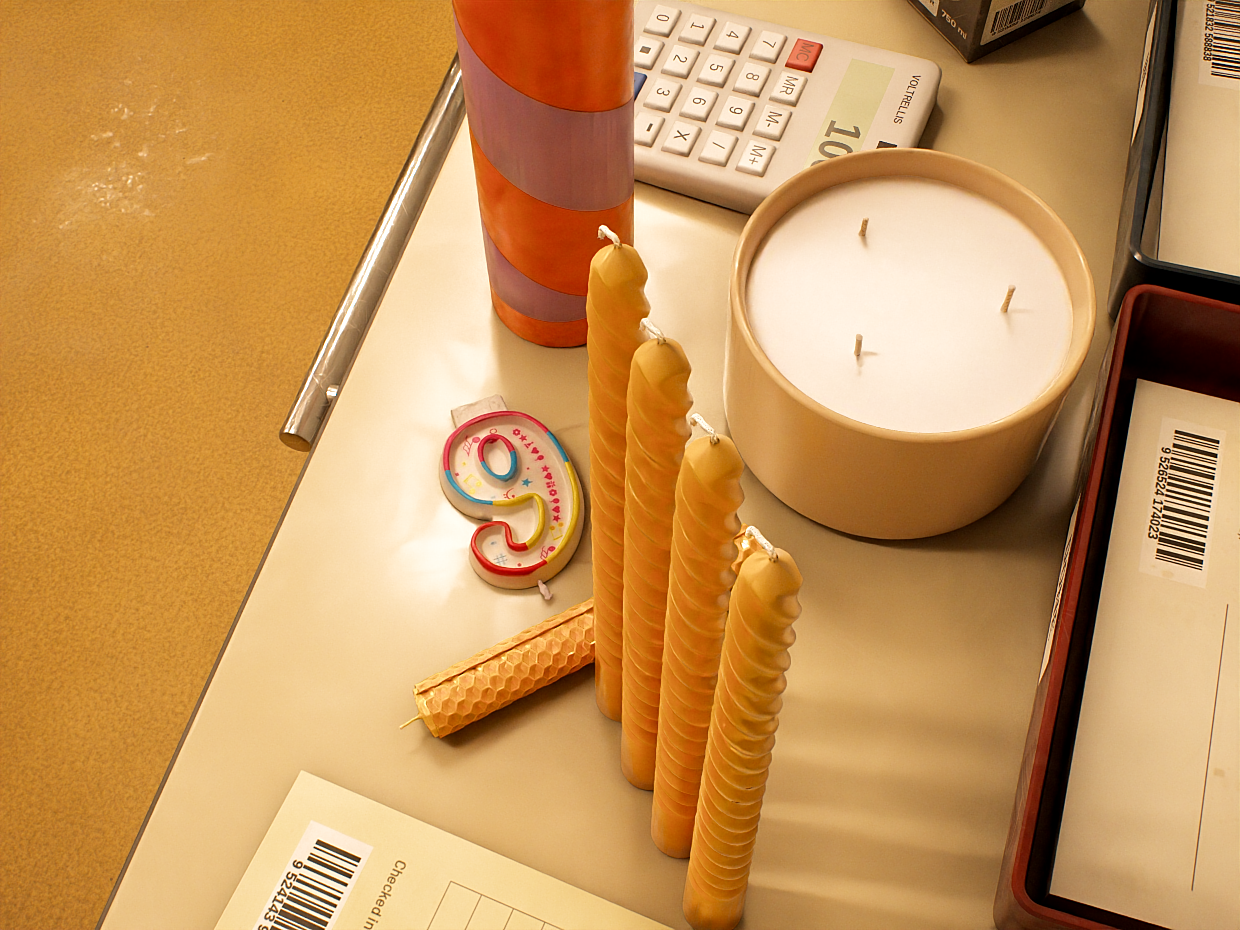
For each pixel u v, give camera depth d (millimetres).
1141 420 595
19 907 1271
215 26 1765
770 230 577
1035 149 686
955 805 539
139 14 1776
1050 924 473
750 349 539
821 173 579
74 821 1306
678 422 339
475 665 544
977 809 538
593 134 531
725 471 311
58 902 1272
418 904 516
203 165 1663
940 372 545
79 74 1730
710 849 443
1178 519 573
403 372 630
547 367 630
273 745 551
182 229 1620
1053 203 671
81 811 1310
